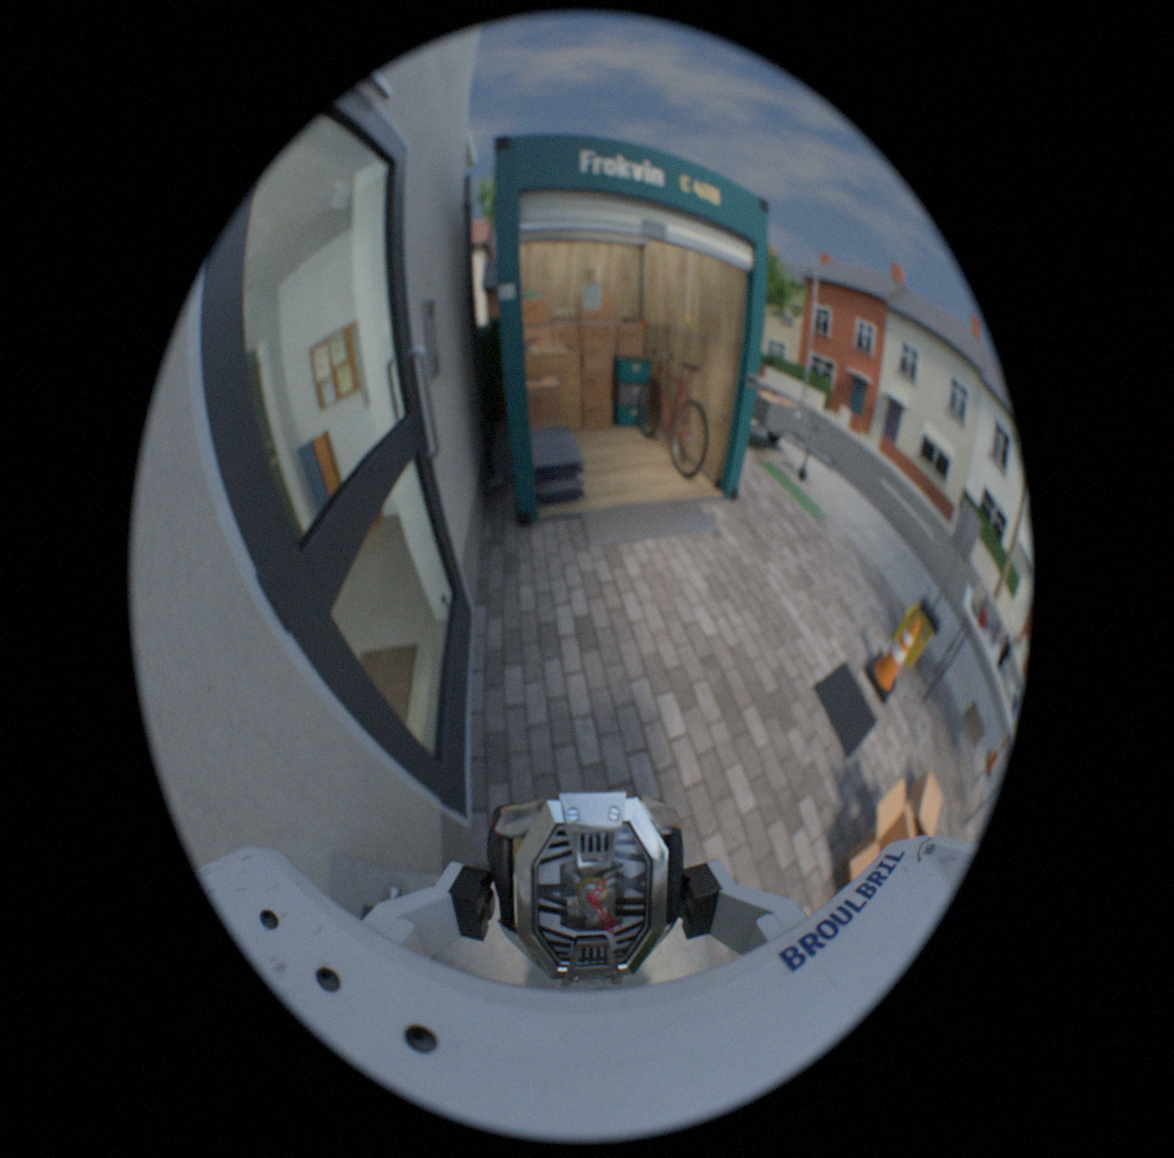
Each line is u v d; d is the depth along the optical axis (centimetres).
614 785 106.1
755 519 236.3
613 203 112.9
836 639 142.8
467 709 127.9
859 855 46.4
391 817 45.9
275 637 25.0
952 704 69.3
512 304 139.8
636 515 232.8
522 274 306.7
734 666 140.1
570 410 358.4
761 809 89.8
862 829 63.5
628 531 219.4
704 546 208.4
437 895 5.3
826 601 165.6
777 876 68.0
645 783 105.7
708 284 207.2
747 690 129.8
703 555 201.6
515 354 158.1
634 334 352.7
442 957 18.5
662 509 239.0
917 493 416.0
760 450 366.4
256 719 17.6
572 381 337.5
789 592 173.9
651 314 338.0
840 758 93.1
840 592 170.9
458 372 162.4
